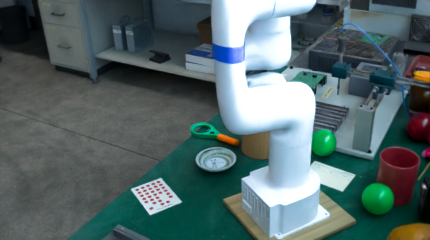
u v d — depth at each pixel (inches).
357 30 72.06
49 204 87.95
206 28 124.98
